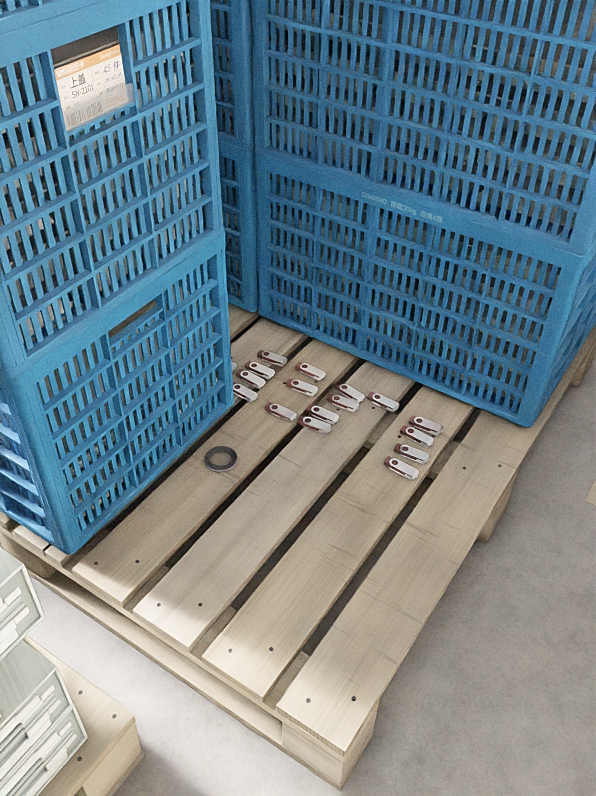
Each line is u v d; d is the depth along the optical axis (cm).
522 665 117.8
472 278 126.5
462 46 104.7
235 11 120.4
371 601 110.9
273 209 141.7
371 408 140.8
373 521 121.6
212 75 98.6
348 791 103.9
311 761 103.6
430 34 106.9
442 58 106.1
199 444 151.2
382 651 105.2
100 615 121.0
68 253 90.9
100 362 104.1
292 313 161.9
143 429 117.7
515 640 120.9
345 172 126.8
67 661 117.1
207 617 108.5
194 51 95.6
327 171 128.3
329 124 124.1
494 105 106.9
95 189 90.5
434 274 132.2
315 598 111.1
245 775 105.2
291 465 130.1
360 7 115.6
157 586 112.1
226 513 122.3
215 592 111.6
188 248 109.0
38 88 78.2
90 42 84.6
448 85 109.0
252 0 117.8
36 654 84.4
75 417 103.8
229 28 124.1
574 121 102.0
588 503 141.6
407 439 135.1
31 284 89.3
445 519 122.2
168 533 119.2
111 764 98.7
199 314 120.5
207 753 107.3
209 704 112.5
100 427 110.0
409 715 111.7
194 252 110.6
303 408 140.5
